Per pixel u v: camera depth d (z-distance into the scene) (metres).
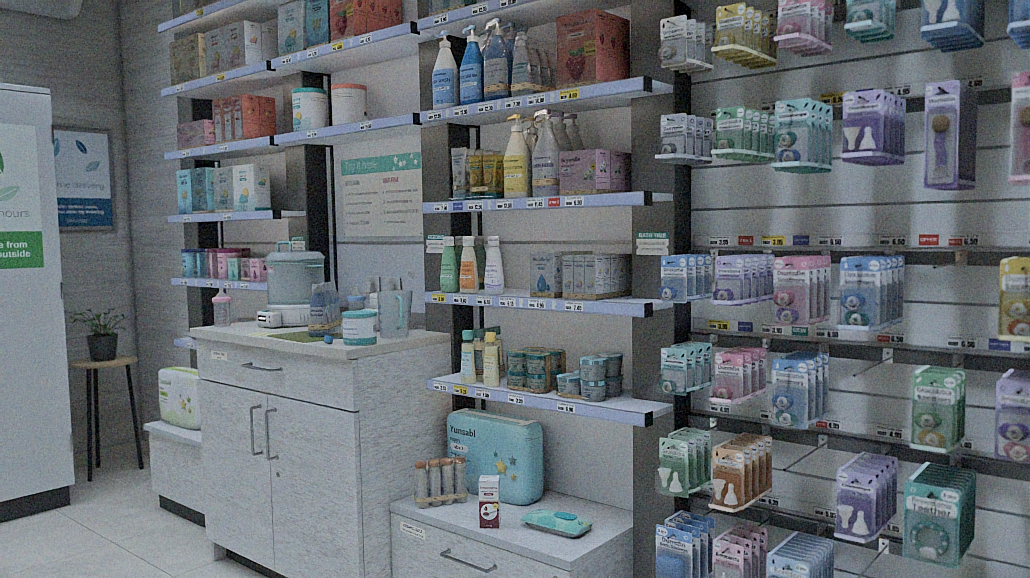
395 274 2.932
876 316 1.587
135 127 4.252
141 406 4.450
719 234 2.066
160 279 4.191
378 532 2.402
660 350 2.103
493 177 2.287
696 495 2.156
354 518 2.348
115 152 4.301
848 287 1.619
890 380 1.821
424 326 2.808
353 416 2.315
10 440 3.389
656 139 2.066
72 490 3.828
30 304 3.428
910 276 1.778
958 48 1.602
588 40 2.031
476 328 2.449
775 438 1.974
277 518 2.622
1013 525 1.681
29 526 3.361
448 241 2.427
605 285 2.111
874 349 1.805
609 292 2.128
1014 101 1.409
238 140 3.134
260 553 2.708
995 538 1.705
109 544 3.150
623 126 2.248
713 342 2.062
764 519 2.005
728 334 2.074
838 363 1.895
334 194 3.132
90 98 4.191
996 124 1.649
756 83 1.976
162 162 4.083
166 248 4.122
